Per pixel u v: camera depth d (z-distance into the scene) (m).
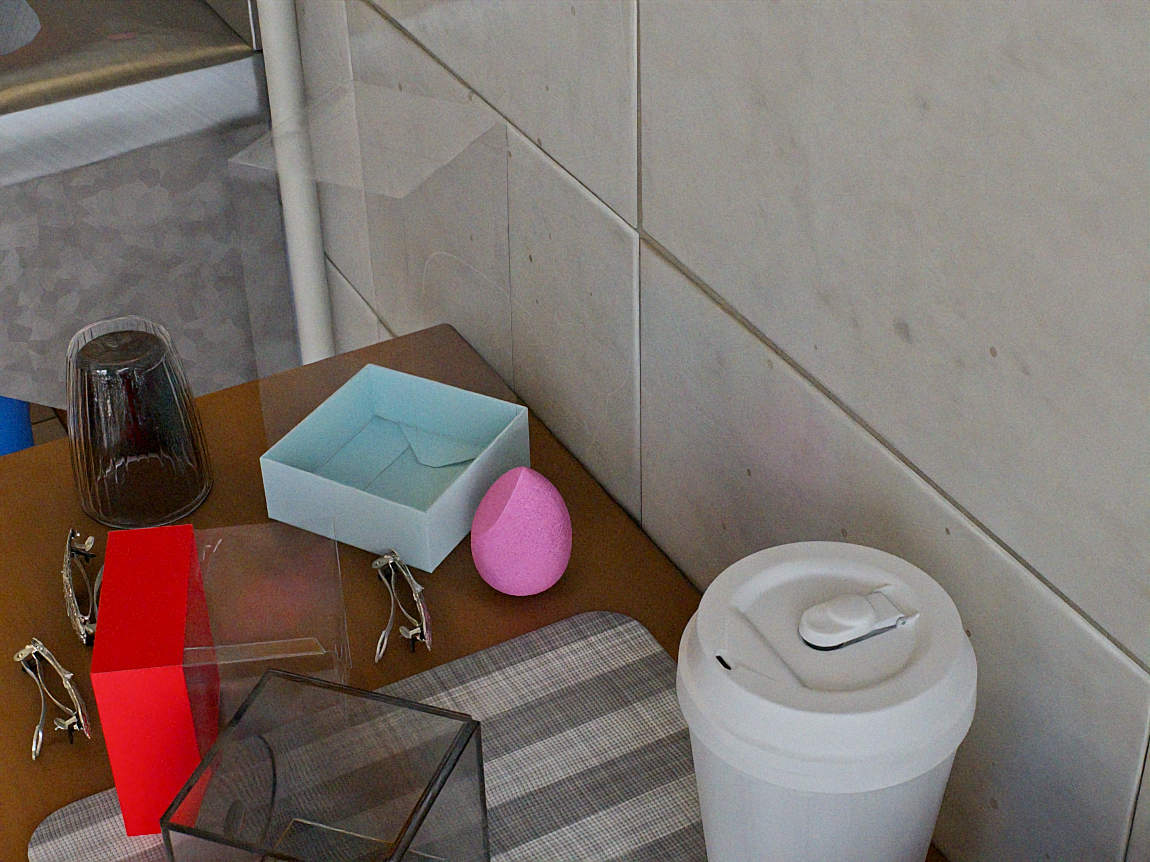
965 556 0.642
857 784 0.575
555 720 0.765
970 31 0.557
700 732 0.594
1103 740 0.603
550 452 0.913
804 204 0.667
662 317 0.792
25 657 0.793
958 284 0.600
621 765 0.744
